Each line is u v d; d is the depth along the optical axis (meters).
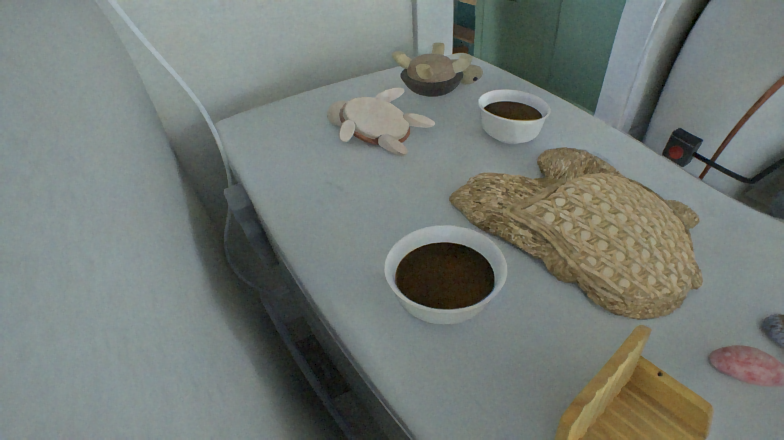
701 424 0.223
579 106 1.886
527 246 0.350
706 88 1.173
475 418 0.252
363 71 0.778
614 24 1.468
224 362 0.233
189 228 0.421
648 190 0.388
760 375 0.239
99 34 0.350
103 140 0.202
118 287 0.132
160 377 0.123
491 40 2.178
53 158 0.128
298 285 0.426
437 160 0.470
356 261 0.364
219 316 0.317
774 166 1.201
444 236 0.328
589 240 0.324
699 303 0.307
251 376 0.289
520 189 0.382
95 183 0.159
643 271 0.303
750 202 1.535
